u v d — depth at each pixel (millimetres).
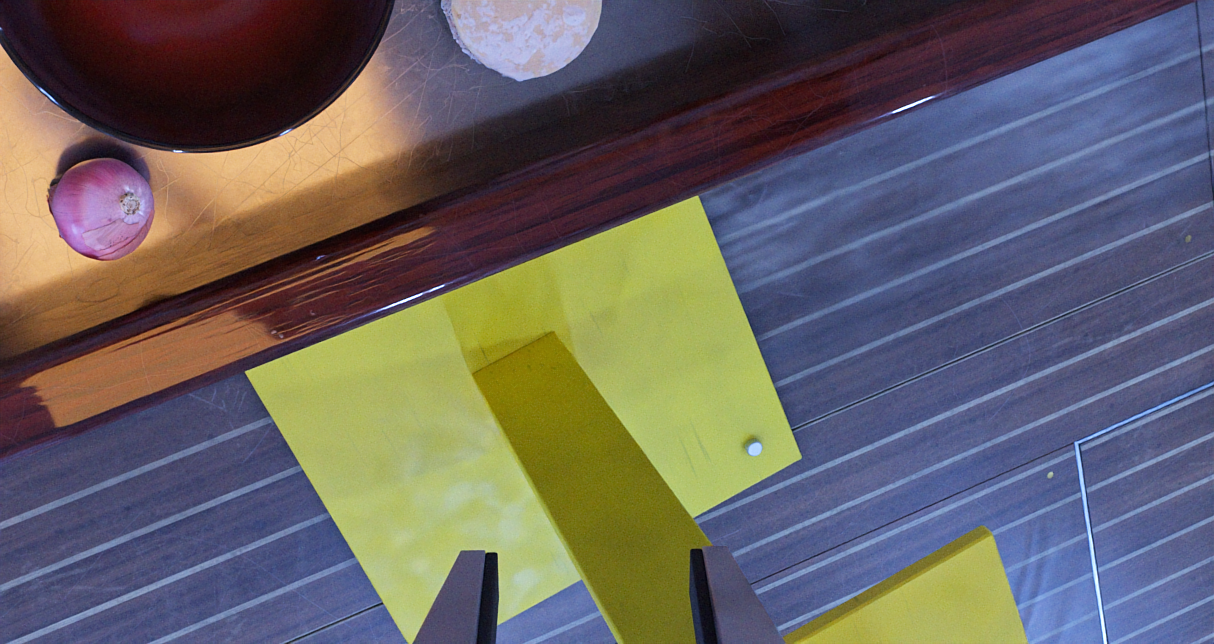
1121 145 1740
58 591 1540
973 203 1707
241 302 508
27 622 1542
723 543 1777
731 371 1674
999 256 1745
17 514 1496
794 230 1648
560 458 1373
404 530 1621
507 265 534
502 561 1674
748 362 1676
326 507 1584
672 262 1600
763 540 1793
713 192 1601
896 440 1798
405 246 518
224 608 1606
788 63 546
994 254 1742
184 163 524
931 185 1681
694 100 540
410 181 545
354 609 1656
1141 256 1809
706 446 1701
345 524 1597
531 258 537
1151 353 1870
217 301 506
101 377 502
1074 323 1815
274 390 1516
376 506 1600
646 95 558
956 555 890
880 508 1830
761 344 1690
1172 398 1909
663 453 1687
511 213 525
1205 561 2038
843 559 1841
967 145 1676
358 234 516
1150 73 1715
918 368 1769
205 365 512
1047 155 1713
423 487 1609
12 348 506
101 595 1557
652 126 533
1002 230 1733
